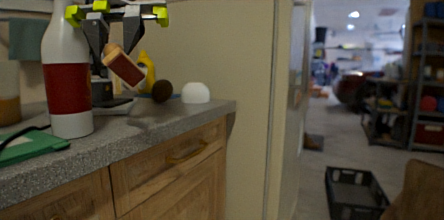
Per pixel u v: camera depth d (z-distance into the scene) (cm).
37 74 74.1
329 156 253.3
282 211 100.4
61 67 34.0
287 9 73.9
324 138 318.2
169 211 60.2
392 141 275.3
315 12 829.8
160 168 55.2
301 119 127.2
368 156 250.8
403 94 299.0
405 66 299.4
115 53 28.5
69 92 35.3
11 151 27.5
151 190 52.0
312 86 810.8
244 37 82.7
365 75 469.7
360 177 186.8
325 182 192.9
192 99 74.3
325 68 1246.9
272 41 78.5
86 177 36.7
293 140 105.8
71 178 30.4
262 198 90.2
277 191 86.6
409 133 282.4
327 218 146.1
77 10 32.3
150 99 82.0
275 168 85.4
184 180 64.2
